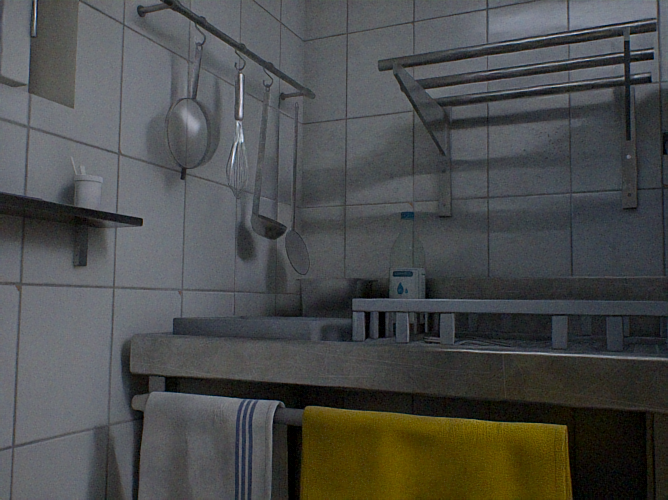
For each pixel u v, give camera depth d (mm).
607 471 1495
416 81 1515
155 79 1308
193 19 1290
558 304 950
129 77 1240
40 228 1045
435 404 1674
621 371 846
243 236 1595
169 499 1032
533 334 1432
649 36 1526
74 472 1098
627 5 1551
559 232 1578
